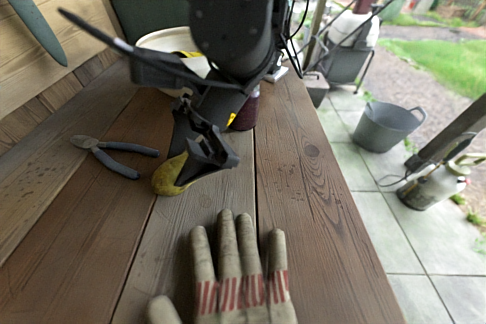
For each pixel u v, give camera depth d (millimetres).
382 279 206
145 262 214
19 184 282
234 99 206
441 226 1099
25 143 341
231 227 220
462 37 3680
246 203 266
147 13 593
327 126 1721
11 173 295
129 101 443
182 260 216
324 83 1665
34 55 355
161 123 386
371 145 1454
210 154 188
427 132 1688
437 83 2329
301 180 294
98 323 178
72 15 131
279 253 196
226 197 272
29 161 313
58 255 217
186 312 185
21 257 215
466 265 962
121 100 443
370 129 1386
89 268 209
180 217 250
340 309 188
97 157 308
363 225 246
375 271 211
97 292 194
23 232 235
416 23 4388
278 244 203
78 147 331
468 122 1031
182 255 219
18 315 181
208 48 136
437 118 1829
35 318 180
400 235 1061
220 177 296
